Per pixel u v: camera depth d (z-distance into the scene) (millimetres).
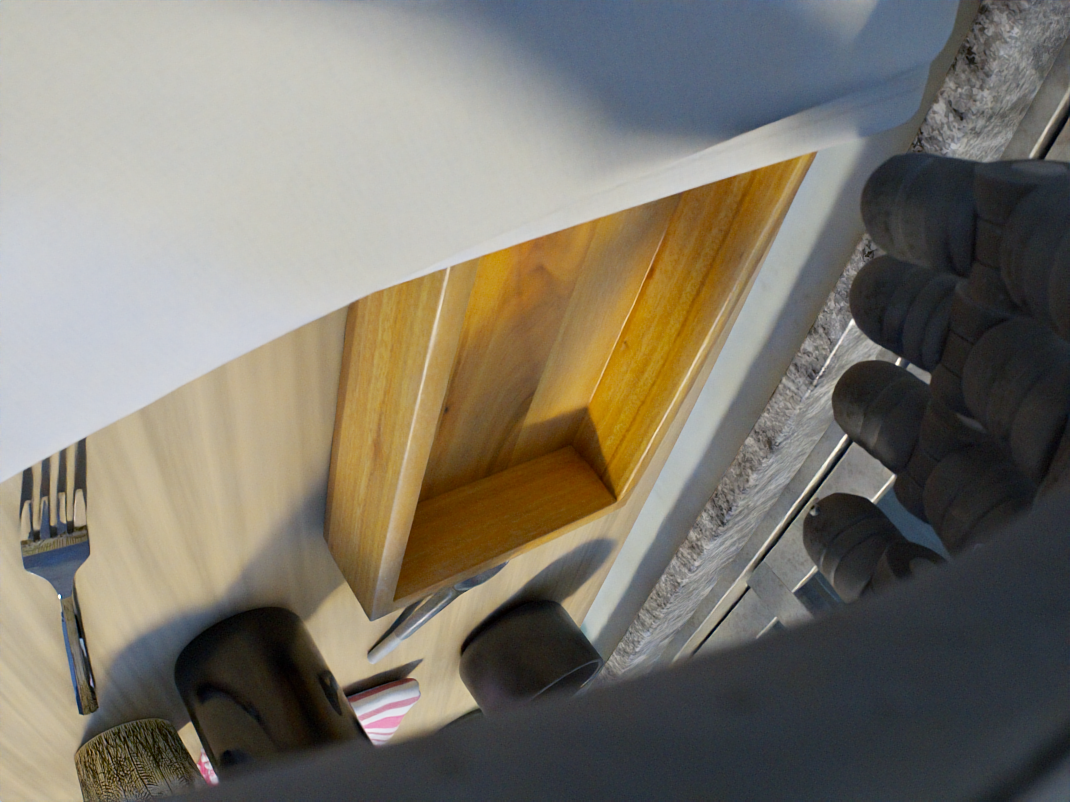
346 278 120
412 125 103
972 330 119
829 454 491
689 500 565
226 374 242
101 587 275
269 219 107
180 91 85
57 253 99
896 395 153
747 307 457
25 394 117
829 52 116
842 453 504
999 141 317
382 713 516
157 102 85
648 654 690
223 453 267
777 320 441
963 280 129
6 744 306
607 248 301
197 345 121
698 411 525
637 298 340
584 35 100
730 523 502
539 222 154
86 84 77
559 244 281
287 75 90
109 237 100
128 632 306
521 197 119
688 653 756
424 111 102
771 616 648
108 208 96
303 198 106
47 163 85
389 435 247
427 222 116
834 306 370
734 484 474
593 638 764
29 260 97
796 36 111
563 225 156
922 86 145
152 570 288
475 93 102
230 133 94
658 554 621
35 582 250
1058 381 98
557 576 590
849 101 145
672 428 512
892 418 151
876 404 155
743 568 599
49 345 111
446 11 90
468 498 365
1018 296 85
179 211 101
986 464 129
